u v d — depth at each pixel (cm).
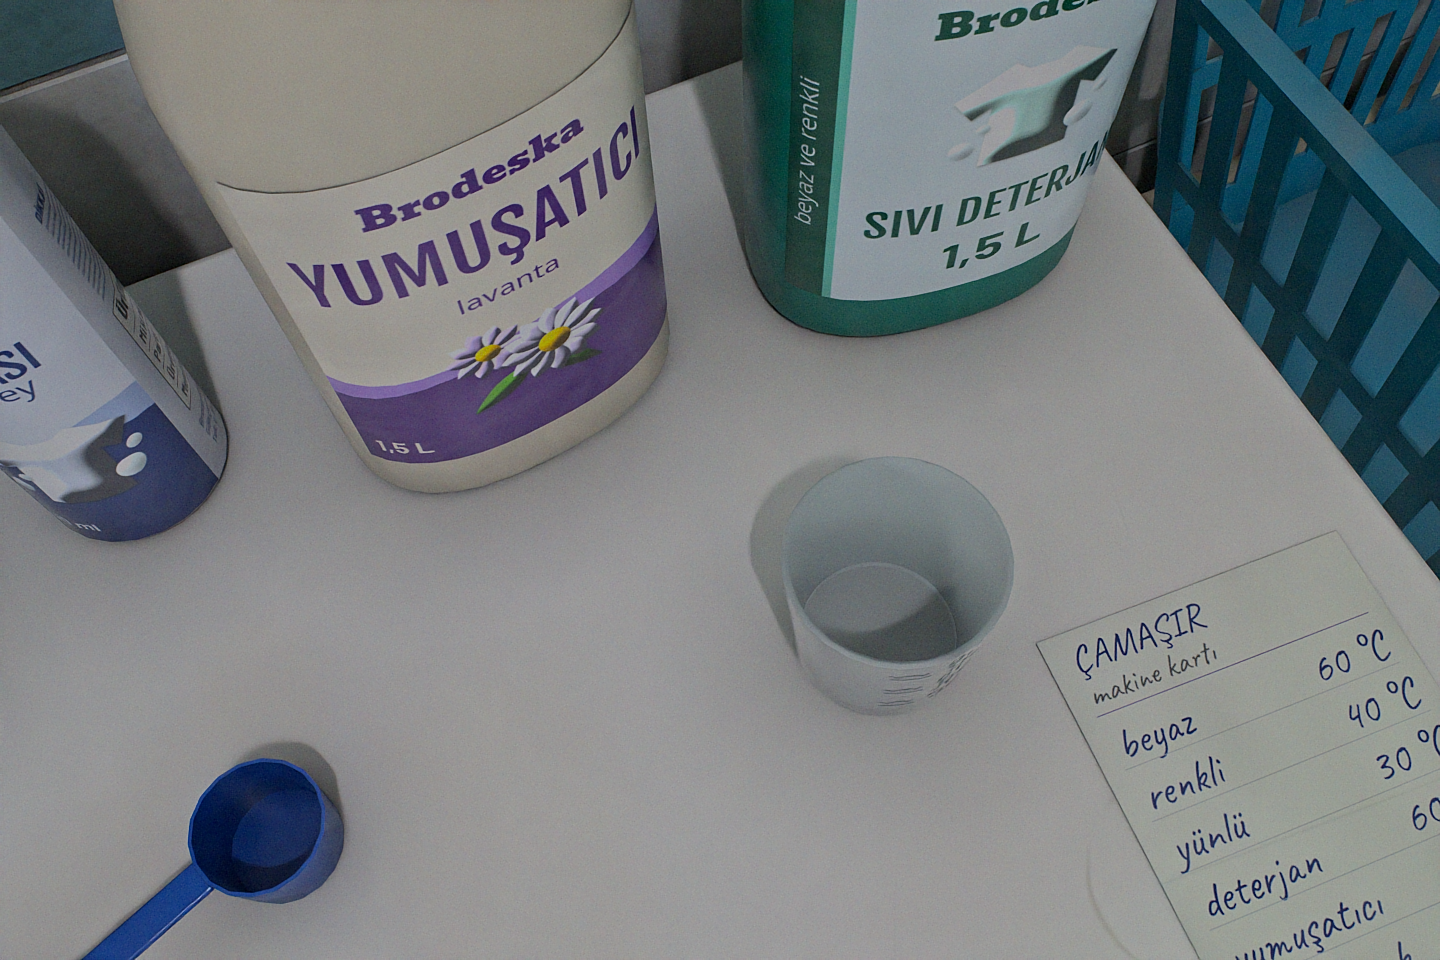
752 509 42.0
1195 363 43.8
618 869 37.1
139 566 41.9
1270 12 72.7
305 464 43.3
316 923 36.8
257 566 41.7
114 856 37.8
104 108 45.8
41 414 35.0
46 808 38.5
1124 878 36.5
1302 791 37.4
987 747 38.3
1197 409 43.1
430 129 28.2
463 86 27.7
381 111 27.2
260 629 40.8
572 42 28.8
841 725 38.8
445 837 37.7
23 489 43.3
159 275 47.1
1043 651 39.5
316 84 26.2
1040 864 36.8
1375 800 37.2
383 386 35.9
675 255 46.6
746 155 40.9
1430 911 35.8
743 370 44.3
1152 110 76.1
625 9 30.3
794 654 39.8
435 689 39.7
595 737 38.9
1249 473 42.0
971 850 37.0
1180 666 39.1
